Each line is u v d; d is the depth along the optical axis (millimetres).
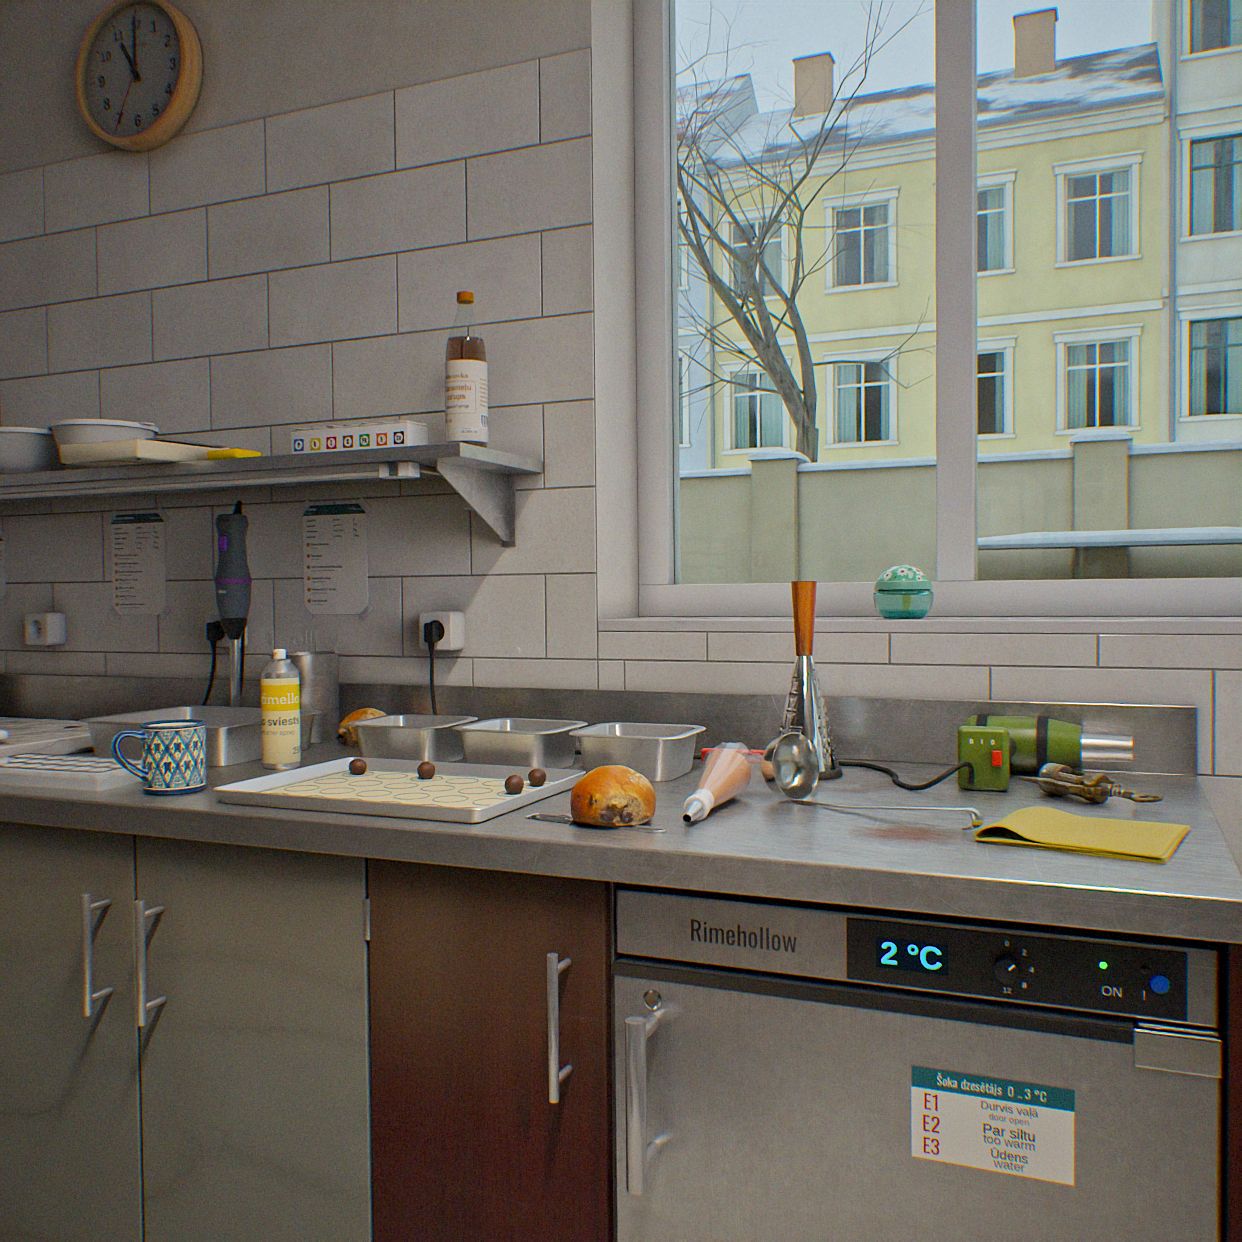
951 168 1903
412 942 1344
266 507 2248
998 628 1714
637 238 2127
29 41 2468
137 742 1844
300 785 1575
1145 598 1806
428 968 1337
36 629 2466
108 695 2406
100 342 2407
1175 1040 1032
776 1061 1184
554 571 2003
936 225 1915
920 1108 1126
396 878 1351
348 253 2154
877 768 1681
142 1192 1529
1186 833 1233
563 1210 1276
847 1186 1158
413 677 2125
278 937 1422
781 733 1639
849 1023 1152
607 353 2014
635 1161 1184
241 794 1448
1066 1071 1073
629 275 2106
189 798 1510
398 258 2111
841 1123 1159
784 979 1192
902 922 1135
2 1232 1634
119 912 1527
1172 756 1612
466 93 2044
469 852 1275
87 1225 1567
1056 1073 1076
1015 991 1092
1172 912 997
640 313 2129
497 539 2046
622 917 1254
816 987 1167
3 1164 1629
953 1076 1113
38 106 2463
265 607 2256
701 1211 1221
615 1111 1259
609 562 2023
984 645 1723
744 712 1857
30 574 2508
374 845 1325
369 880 1366
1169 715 1612
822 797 1470
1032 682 1697
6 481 2135
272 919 1425
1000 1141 1097
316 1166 1409
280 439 2230
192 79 2257
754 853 1162
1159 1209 1044
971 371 1900
